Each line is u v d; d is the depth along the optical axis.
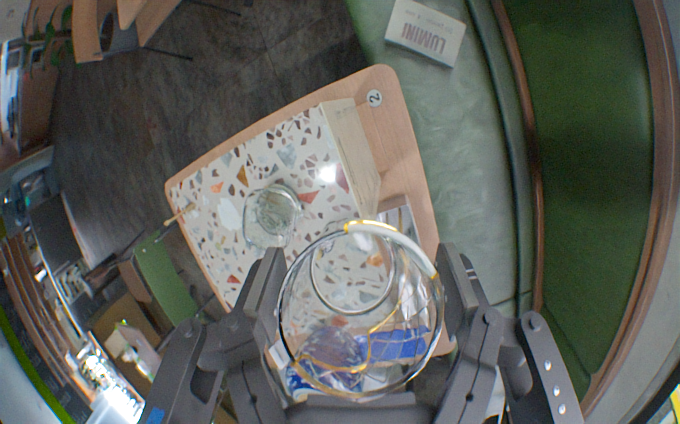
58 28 0.592
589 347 0.376
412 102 0.677
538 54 0.418
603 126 0.280
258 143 0.495
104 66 1.363
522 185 0.679
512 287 0.810
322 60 1.107
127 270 1.422
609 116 0.254
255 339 0.072
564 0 0.251
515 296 0.871
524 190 0.683
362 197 0.286
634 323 0.197
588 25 0.222
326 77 1.132
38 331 1.293
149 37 0.757
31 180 2.381
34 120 1.510
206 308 1.984
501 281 0.806
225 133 1.336
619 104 0.217
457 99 0.645
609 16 0.161
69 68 1.491
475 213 0.744
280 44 1.112
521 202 0.703
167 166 1.521
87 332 1.468
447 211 0.762
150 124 1.436
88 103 1.556
